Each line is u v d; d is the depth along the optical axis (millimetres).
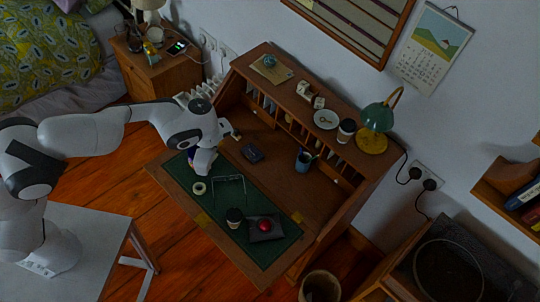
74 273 1377
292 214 1617
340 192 1702
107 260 1415
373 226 2108
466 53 1147
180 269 2179
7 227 1059
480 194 1171
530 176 1077
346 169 1662
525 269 1489
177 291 2113
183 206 1581
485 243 1562
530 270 1473
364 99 1574
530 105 1102
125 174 2462
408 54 1287
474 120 1262
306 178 1721
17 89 2089
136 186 2426
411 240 1594
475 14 1063
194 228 2324
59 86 2321
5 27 2038
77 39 2198
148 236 2261
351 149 1492
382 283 1481
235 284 2169
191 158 1568
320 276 2096
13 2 2119
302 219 1610
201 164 1246
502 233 1465
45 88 2227
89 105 2624
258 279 1455
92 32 2256
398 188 1757
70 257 1361
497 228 1468
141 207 2353
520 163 1234
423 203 1693
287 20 1627
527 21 981
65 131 876
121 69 2431
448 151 1418
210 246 2272
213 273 2189
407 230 1900
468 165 1390
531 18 971
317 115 1556
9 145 864
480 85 1175
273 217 1568
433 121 1386
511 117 1164
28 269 1365
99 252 1427
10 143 865
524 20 985
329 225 1532
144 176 2470
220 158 1726
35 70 2110
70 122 890
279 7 1615
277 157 1764
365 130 1533
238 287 2162
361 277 2275
